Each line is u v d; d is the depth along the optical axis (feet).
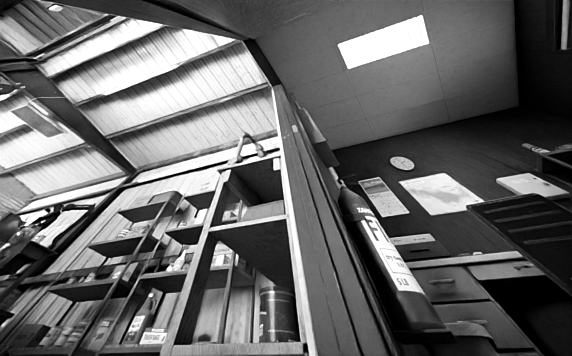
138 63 13.186
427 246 3.508
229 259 5.281
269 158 3.079
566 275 2.258
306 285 1.103
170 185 12.265
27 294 8.023
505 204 3.052
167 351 1.347
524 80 6.931
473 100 7.576
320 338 0.898
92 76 13.998
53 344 4.956
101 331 4.875
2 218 1.996
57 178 18.000
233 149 13.914
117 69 13.573
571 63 5.583
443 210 5.110
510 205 3.016
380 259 1.339
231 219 6.073
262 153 4.525
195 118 14.233
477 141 6.747
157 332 4.116
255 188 3.433
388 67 7.144
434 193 5.602
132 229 7.453
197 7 0.942
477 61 6.878
